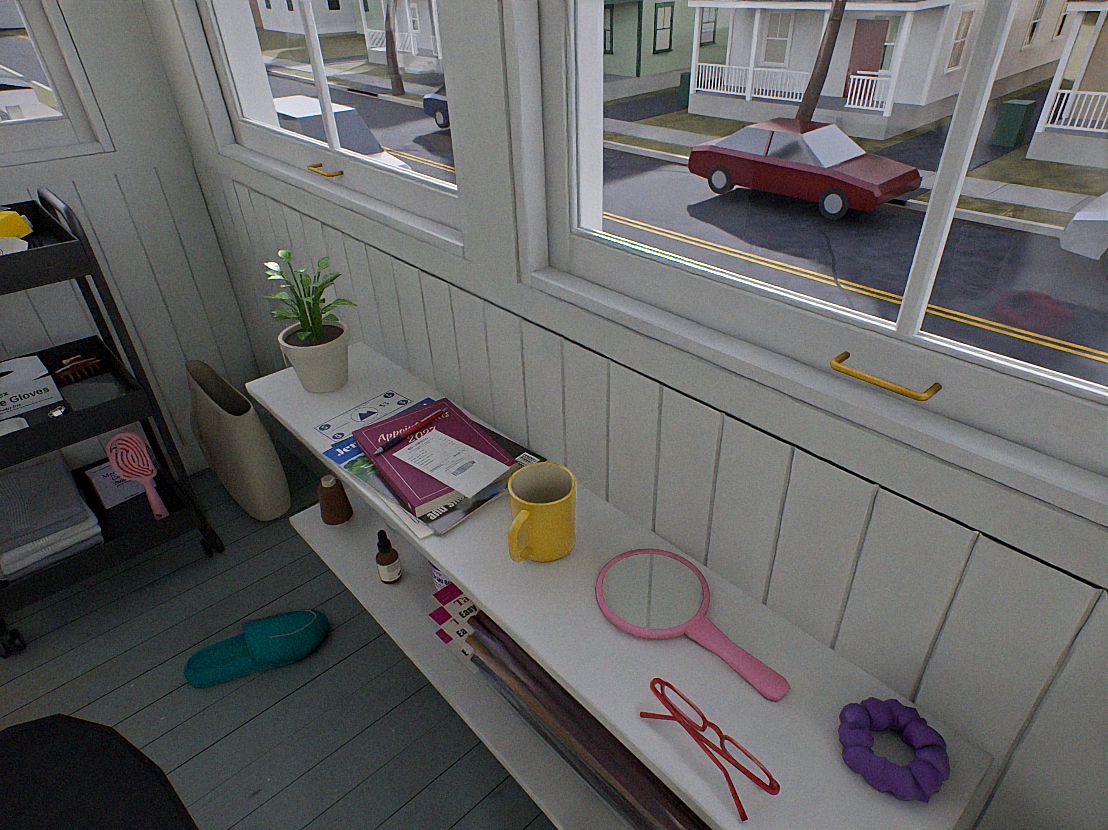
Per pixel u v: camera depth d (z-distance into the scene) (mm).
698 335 723
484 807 1185
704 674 712
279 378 1246
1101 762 565
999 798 652
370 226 1147
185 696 1384
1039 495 523
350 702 1358
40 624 1549
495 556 860
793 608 752
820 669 715
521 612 785
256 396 1209
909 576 626
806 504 681
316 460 1898
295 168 1353
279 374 1258
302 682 1400
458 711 1045
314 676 1410
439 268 1035
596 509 927
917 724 636
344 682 1396
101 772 1253
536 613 784
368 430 1054
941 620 622
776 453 684
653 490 853
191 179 1703
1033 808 629
